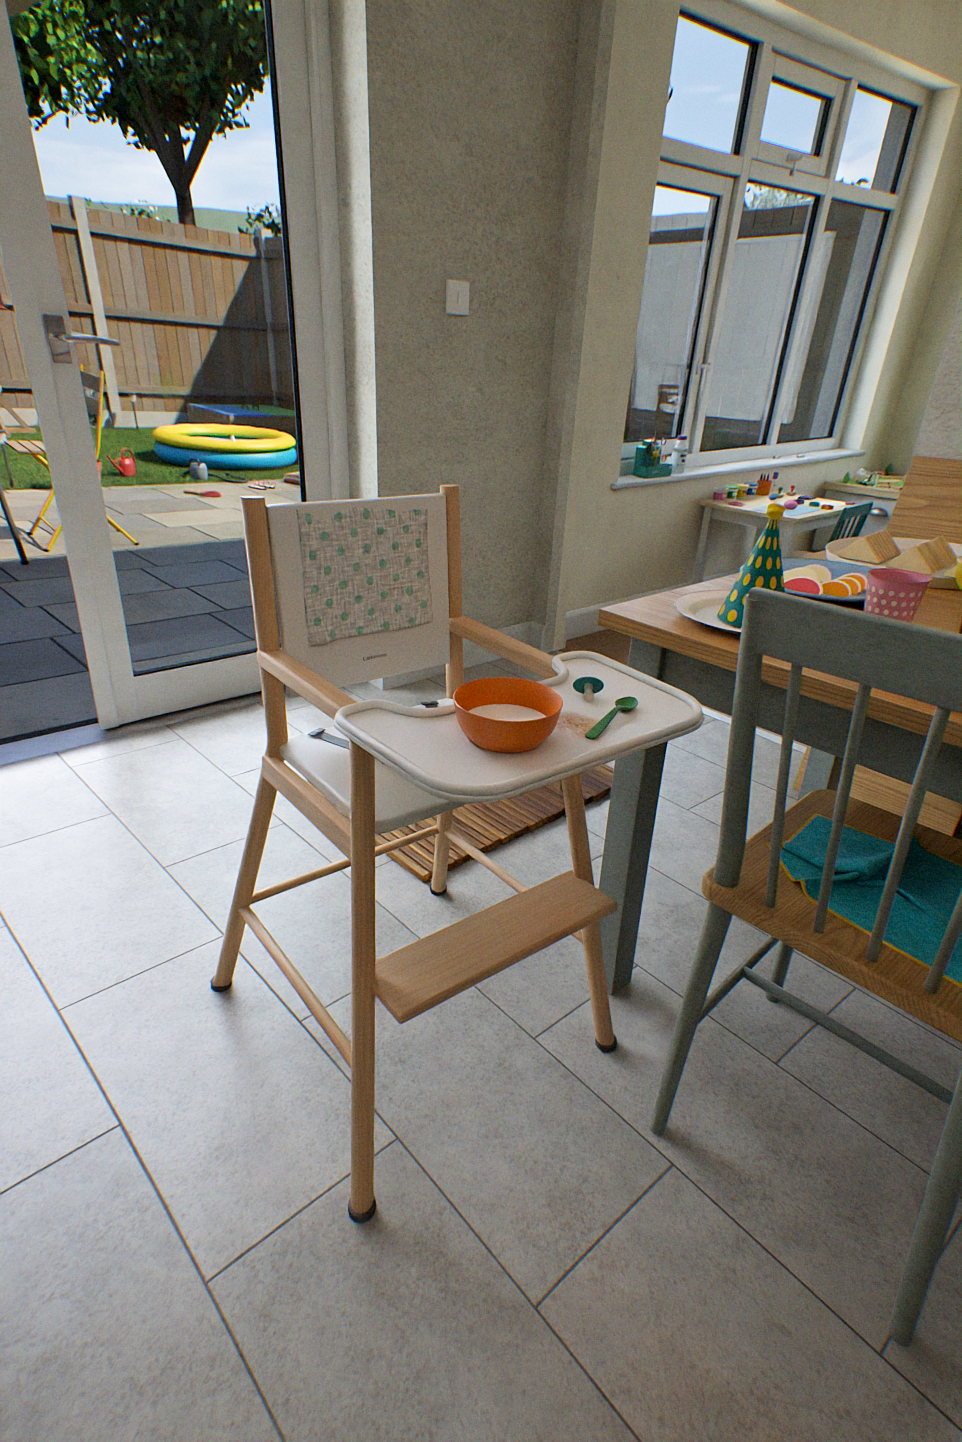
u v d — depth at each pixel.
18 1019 1.479
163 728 2.512
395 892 1.830
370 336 2.419
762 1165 1.289
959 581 1.380
